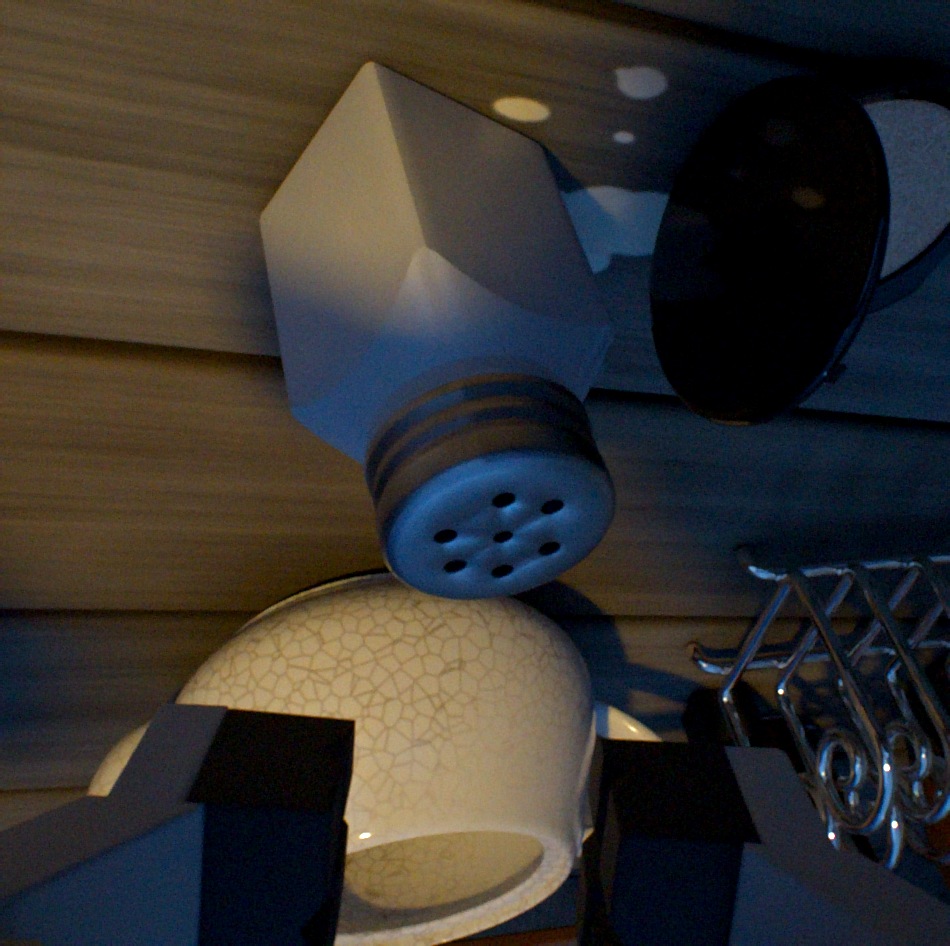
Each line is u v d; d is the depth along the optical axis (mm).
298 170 253
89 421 300
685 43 261
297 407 227
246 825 82
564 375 218
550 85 259
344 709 325
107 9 224
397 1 236
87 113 239
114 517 328
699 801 88
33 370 284
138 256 267
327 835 82
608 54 256
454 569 212
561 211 250
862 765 371
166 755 86
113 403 297
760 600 444
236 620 380
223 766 86
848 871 80
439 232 213
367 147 231
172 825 78
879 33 269
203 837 82
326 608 342
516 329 212
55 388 289
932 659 516
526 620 357
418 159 226
